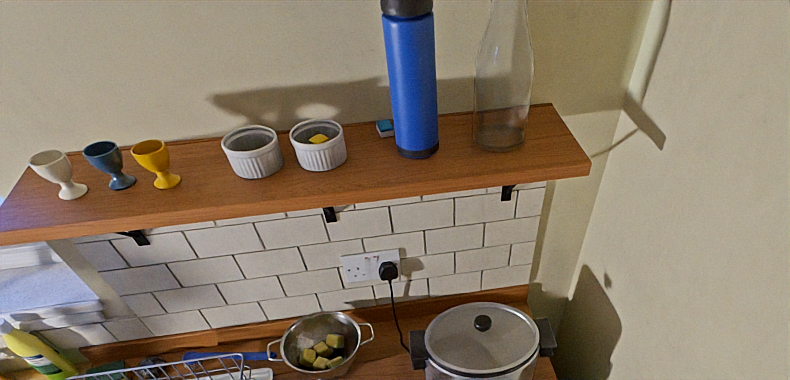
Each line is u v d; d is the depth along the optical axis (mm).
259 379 1161
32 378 1180
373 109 822
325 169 736
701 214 729
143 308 1090
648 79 809
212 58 716
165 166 696
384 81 788
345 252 1063
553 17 755
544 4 738
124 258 975
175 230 937
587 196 1070
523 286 1268
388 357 1203
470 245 1115
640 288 947
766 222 607
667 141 784
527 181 749
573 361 1399
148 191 713
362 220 999
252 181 725
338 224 996
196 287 1067
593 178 1032
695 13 674
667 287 852
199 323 1163
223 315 1156
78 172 749
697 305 775
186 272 1027
